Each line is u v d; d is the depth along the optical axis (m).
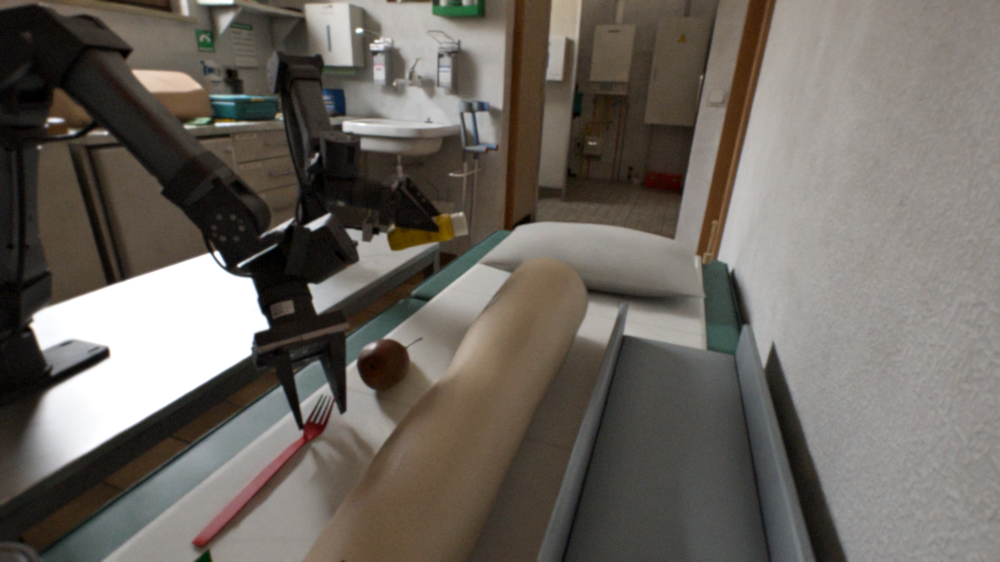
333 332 0.572
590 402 0.537
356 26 2.629
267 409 0.614
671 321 0.897
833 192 0.572
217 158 0.551
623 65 5.476
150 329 0.740
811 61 0.796
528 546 0.444
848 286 0.478
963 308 0.296
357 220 3.138
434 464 0.387
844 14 0.657
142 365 0.648
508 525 0.465
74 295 1.603
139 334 0.724
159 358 0.666
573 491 0.420
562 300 0.679
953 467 0.279
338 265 0.580
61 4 1.867
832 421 0.458
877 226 0.436
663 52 5.383
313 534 0.447
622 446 0.555
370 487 0.370
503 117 2.626
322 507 0.475
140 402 0.576
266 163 2.228
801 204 0.701
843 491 0.410
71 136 0.512
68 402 0.570
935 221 0.344
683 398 0.648
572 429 0.600
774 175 0.928
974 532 0.254
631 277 0.952
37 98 0.506
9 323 0.545
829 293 0.526
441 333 0.817
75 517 1.227
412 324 0.843
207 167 0.519
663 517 0.465
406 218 0.866
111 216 1.646
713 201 2.242
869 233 0.451
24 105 0.481
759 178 1.086
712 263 1.222
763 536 0.449
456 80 2.595
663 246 1.043
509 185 2.864
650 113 5.639
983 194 0.296
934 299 0.328
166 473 0.509
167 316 0.781
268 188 2.264
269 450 0.545
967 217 0.308
